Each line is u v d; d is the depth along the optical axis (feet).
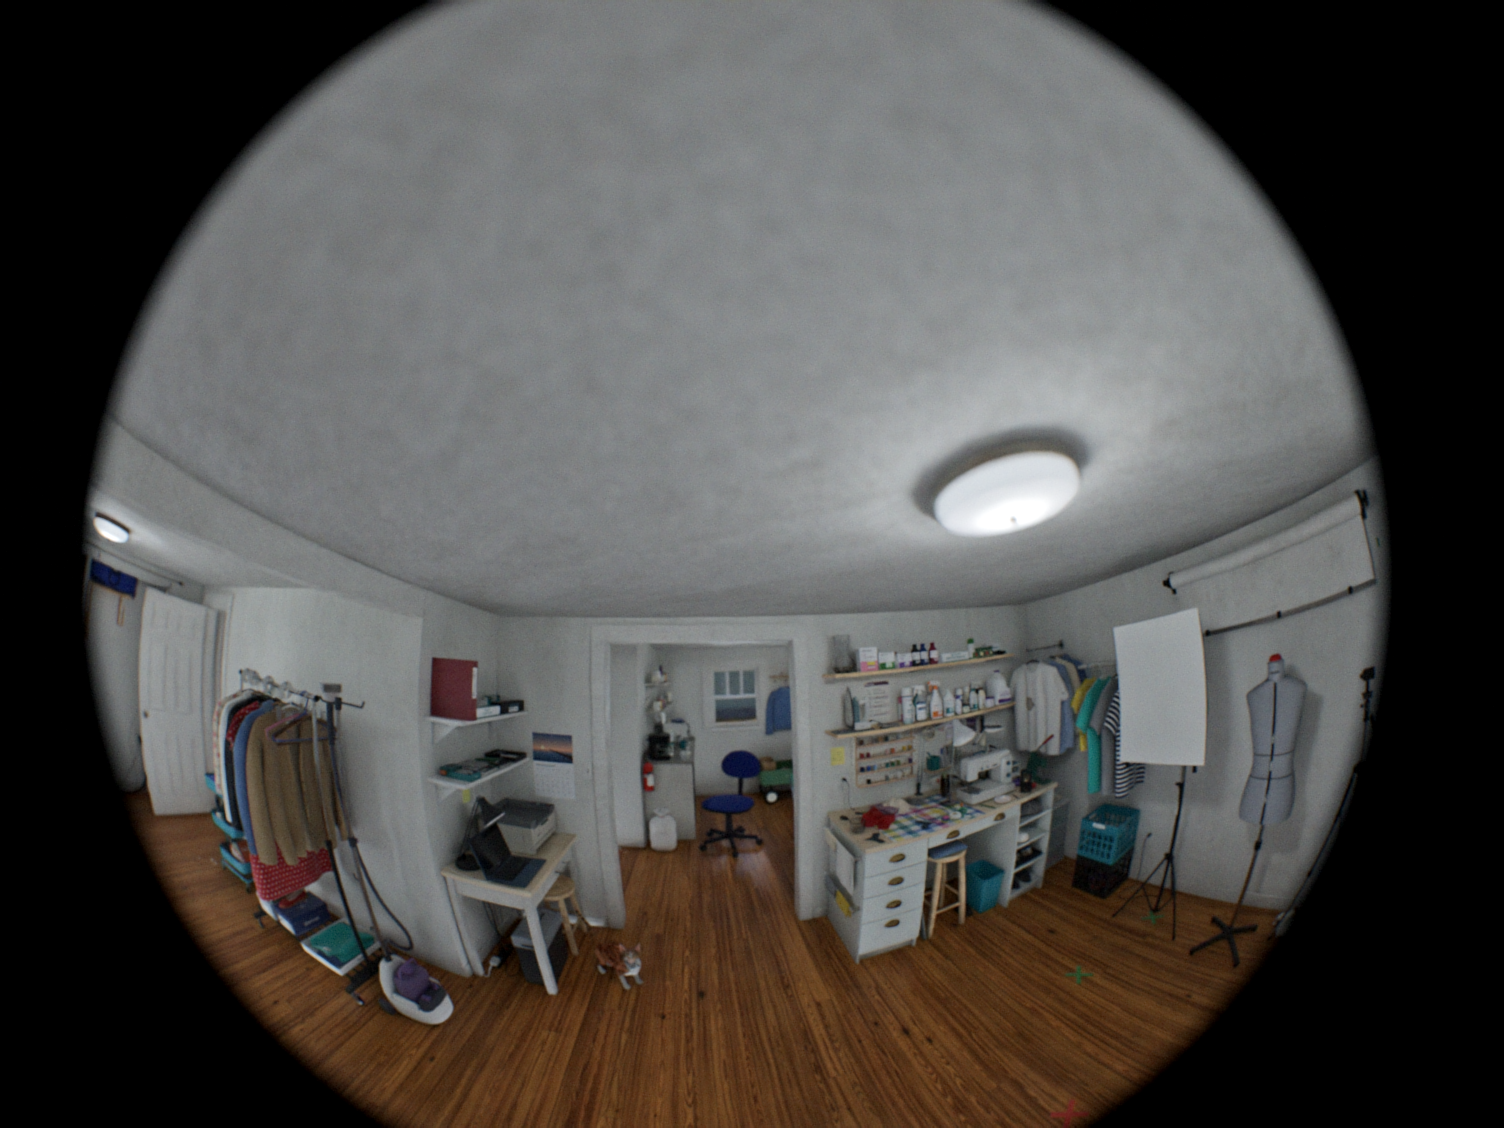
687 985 3.951
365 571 3.299
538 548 3.228
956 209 0.597
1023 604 8.562
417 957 2.710
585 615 7.095
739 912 6.441
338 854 3.011
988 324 0.992
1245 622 2.244
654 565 3.929
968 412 1.520
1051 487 1.714
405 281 0.648
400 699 4.152
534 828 5.139
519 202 0.558
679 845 10.199
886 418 1.631
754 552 3.623
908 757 7.058
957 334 1.074
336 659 4.078
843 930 5.077
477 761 5.105
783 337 1.179
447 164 0.356
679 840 10.592
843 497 2.490
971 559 4.065
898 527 3.044
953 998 2.706
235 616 3.613
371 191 0.299
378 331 0.778
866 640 7.849
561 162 0.479
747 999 3.603
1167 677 2.923
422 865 3.433
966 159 0.433
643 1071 1.885
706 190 0.632
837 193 0.628
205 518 0.905
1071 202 0.413
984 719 7.537
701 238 0.783
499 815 4.289
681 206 0.675
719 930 5.734
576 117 0.364
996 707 6.987
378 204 0.351
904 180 0.551
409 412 1.248
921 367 1.276
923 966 3.728
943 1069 1.361
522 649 7.032
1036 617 8.141
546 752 6.522
